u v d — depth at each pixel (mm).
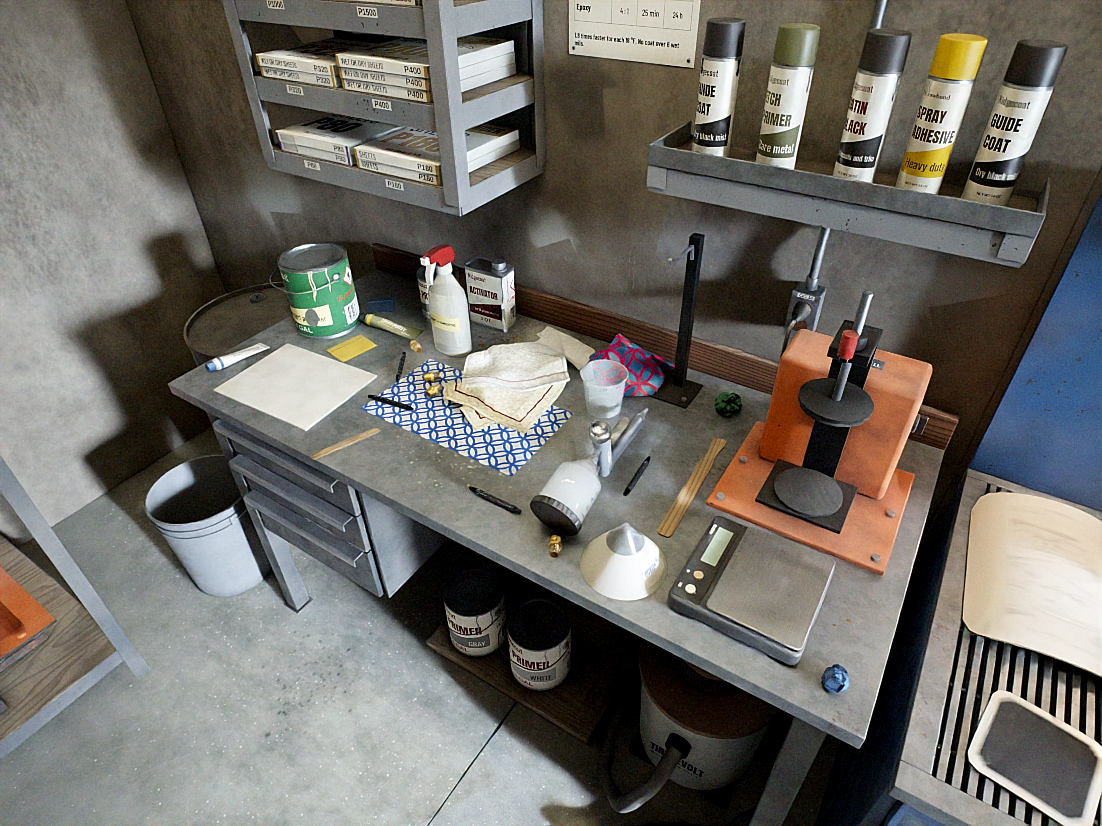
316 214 2143
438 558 2296
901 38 978
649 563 1118
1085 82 993
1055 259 1133
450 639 1959
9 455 2223
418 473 1348
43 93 1980
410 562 1745
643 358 1519
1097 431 1199
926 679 1010
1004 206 966
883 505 1248
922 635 1134
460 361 1661
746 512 1239
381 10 1214
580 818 1652
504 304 1715
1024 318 1207
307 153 1540
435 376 1581
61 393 2301
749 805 1670
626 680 1938
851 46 1130
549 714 1779
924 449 1386
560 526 1194
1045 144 1058
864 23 1103
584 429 1450
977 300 1234
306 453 1399
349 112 1390
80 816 1662
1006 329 1233
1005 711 962
